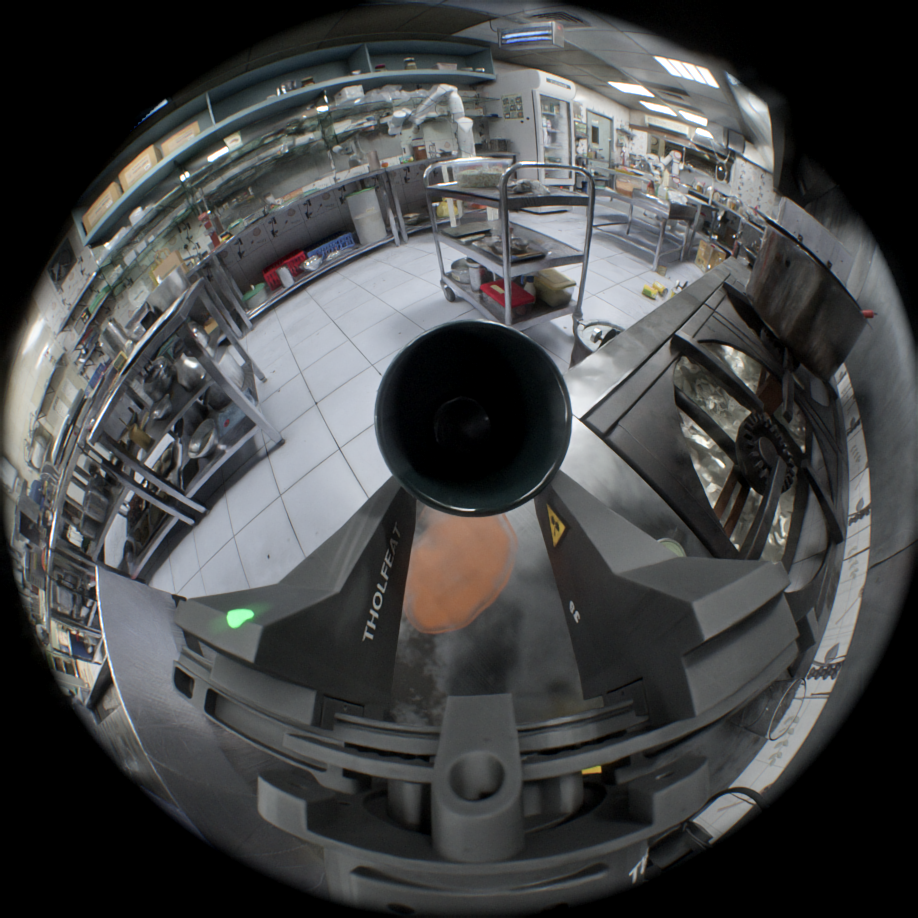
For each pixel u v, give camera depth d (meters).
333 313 1.679
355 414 1.191
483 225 1.114
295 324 1.715
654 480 0.298
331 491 1.025
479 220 1.829
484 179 0.745
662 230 1.315
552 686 0.211
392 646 0.070
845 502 0.176
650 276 1.634
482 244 0.989
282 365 1.478
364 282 1.859
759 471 0.302
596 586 0.054
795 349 0.322
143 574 0.870
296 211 1.699
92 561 0.408
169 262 0.859
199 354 0.632
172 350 0.748
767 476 0.284
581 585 0.062
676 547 0.248
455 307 1.500
